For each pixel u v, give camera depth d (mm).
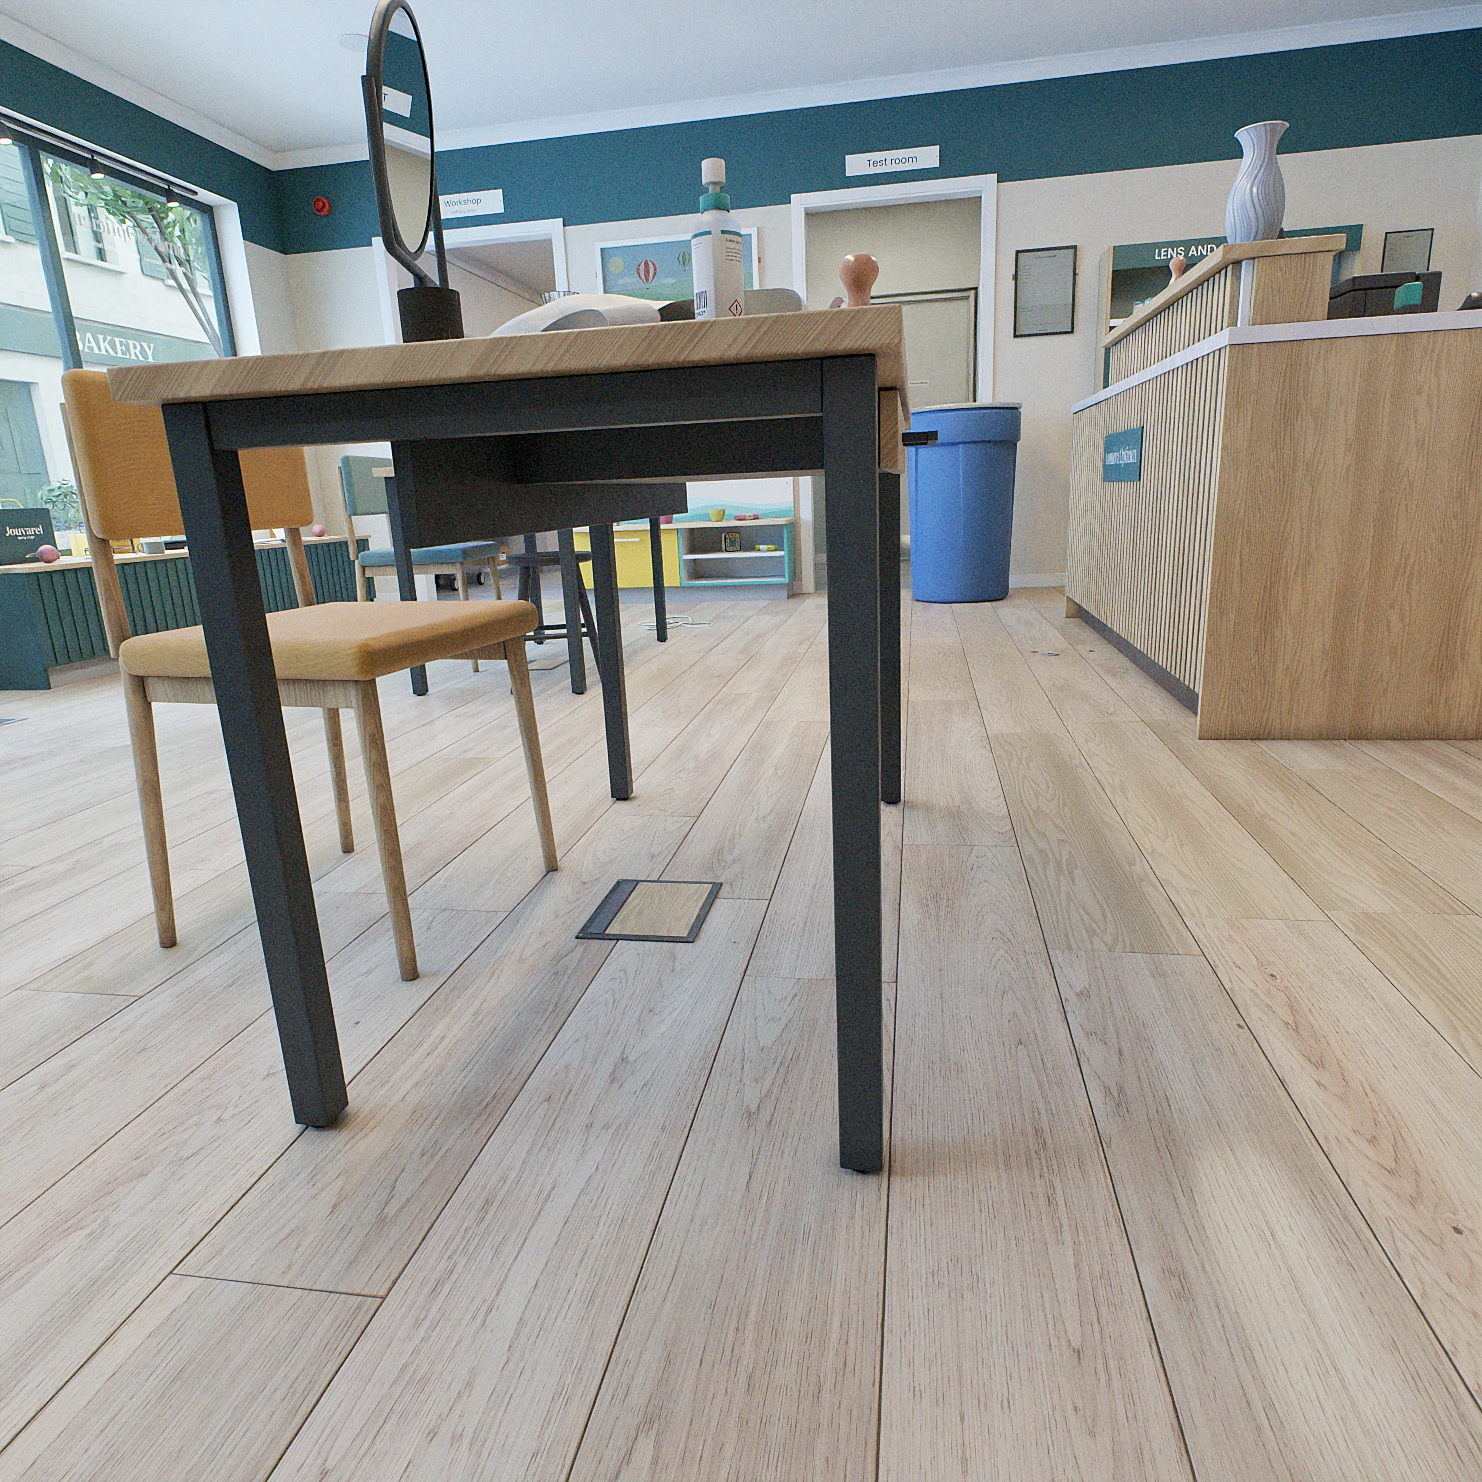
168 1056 1162
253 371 775
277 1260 838
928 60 4908
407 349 748
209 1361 740
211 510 846
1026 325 5328
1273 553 2179
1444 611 2149
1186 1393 678
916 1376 701
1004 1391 686
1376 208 4912
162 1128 1025
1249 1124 952
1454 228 4876
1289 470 2131
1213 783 1989
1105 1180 886
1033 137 5095
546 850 1672
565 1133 987
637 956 1358
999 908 1456
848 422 734
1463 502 2088
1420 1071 1022
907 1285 780
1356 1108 968
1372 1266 778
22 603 3672
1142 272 5152
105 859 1848
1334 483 2122
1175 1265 788
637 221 5546
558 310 979
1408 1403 664
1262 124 2036
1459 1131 928
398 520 3138
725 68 4890
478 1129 1000
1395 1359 697
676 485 1777
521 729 1613
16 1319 788
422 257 7602
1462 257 4902
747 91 5185
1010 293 5305
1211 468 2230
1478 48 4674
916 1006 1195
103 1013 1270
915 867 1626
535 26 4365
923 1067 1070
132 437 1321
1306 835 1687
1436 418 2056
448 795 2152
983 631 4116
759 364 739
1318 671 2227
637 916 1479
